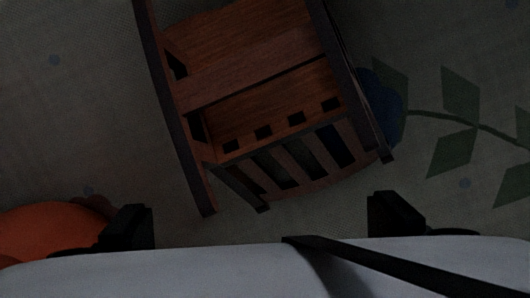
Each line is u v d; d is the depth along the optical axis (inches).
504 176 11.05
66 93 11.29
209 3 10.67
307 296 3.40
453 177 11.15
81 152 11.59
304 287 3.56
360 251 3.72
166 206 11.65
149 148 11.45
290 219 11.61
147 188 11.64
